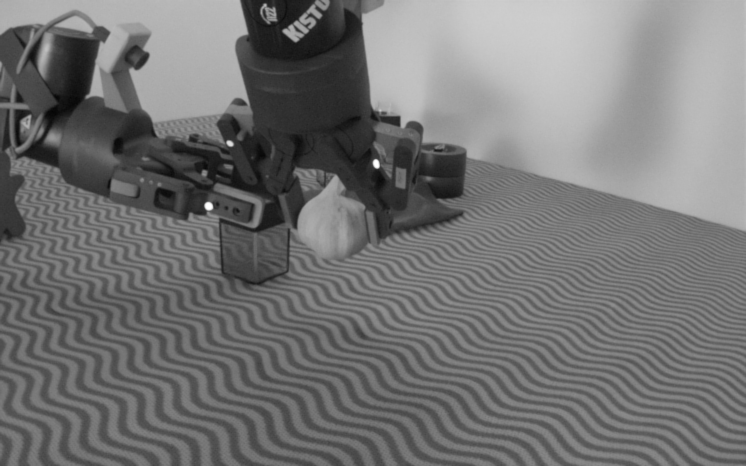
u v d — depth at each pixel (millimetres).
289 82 386
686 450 399
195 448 387
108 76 510
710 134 837
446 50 1107
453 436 413
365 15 1213
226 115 466
